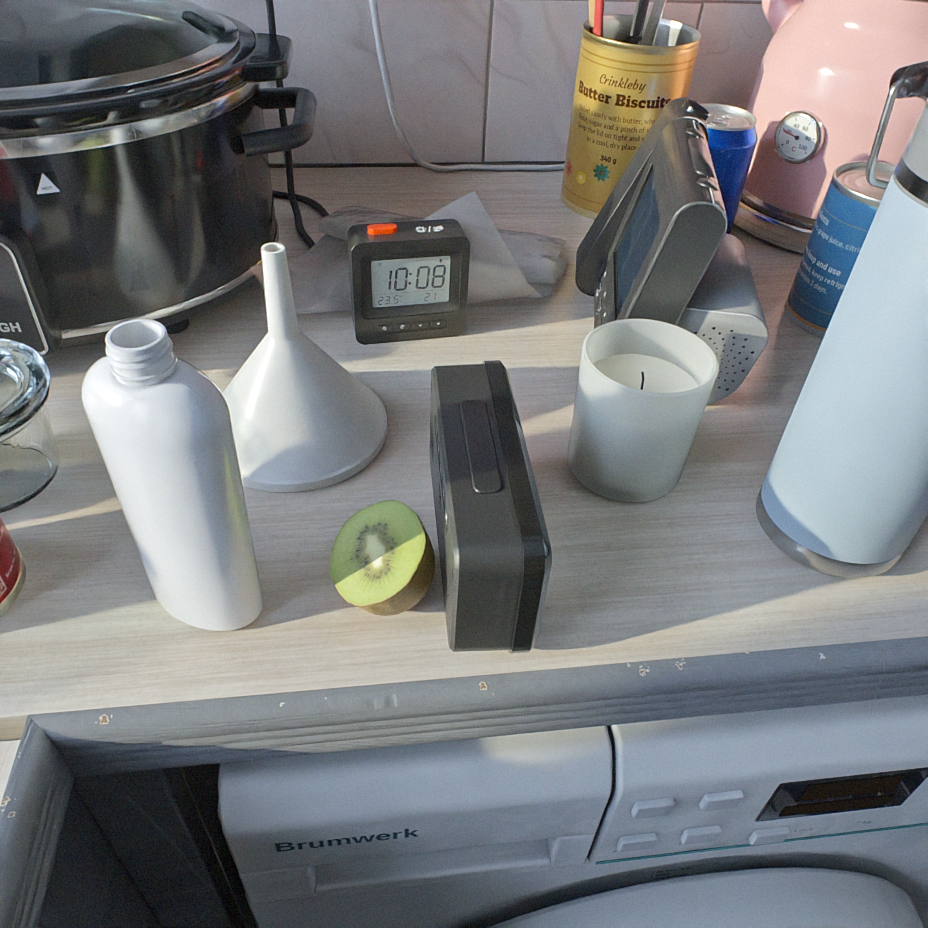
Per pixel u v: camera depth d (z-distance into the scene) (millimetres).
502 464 366
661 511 457
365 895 482
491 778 409
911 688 412
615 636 391
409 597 369
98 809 421
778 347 591
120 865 469
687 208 433
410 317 564
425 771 404
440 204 752
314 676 367
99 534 426
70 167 448
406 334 572
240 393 456
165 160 477
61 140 436
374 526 392
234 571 354
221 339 569
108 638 378
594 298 599
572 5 734
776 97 665
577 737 417
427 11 722
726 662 383
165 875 488
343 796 400
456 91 772
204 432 298
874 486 373
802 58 638
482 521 339
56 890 376
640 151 573
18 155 432
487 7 726
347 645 381
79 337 514
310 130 532
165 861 474
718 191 447
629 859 488
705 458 494
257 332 577
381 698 362
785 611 407
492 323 600
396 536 382
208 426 299
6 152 429
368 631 387
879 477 369
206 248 530
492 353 570
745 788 438
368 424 478
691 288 464
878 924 533
